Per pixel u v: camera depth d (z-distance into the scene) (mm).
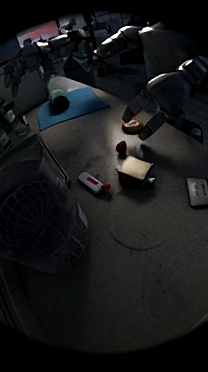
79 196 332
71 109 561
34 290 233
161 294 201
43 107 628
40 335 167
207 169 311
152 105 2092
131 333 173
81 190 340
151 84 295
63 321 197
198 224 251
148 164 309
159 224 267
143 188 315
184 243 239
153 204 292
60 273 247
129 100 2271
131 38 419
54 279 242
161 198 295
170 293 199
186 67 269
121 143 365
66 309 209
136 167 310
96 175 356
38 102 647
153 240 254
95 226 288
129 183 322
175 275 213
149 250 245
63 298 221
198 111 1870
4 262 235
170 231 256
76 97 622
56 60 5347
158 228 264
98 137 433
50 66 333
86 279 235
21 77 352
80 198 329
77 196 333
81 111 534
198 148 349
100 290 222
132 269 233
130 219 283
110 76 3088
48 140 472
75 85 724
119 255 250
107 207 306
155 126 330
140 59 1745
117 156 378
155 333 165
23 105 618
